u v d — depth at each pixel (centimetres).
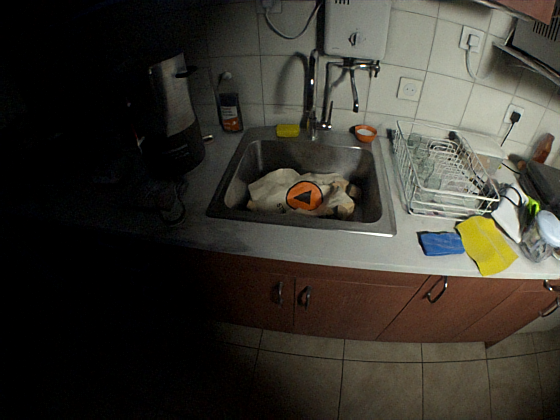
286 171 100.0
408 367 121.1
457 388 108.7
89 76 96.3
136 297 129.2
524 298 74.2
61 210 79.3
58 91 102.5
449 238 64.8
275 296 94.3
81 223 74.6
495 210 65.3
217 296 103.7
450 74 76.5
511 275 58.6
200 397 114.9
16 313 136.2
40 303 144.4
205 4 72.8
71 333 132.6
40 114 115.2
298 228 71.2
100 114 112.5
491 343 116.4
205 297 107.1
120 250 90.7
